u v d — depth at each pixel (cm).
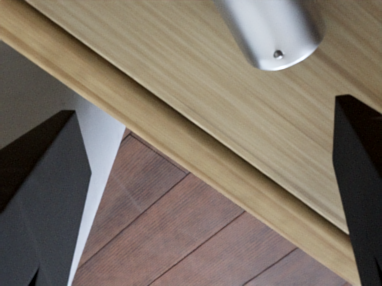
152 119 16.6
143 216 145.4
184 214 143.5
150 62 15.7
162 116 16.5
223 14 13.1
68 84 16.4
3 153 7.4
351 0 14.2
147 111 16.5
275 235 143.4
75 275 158.7
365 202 7.2
